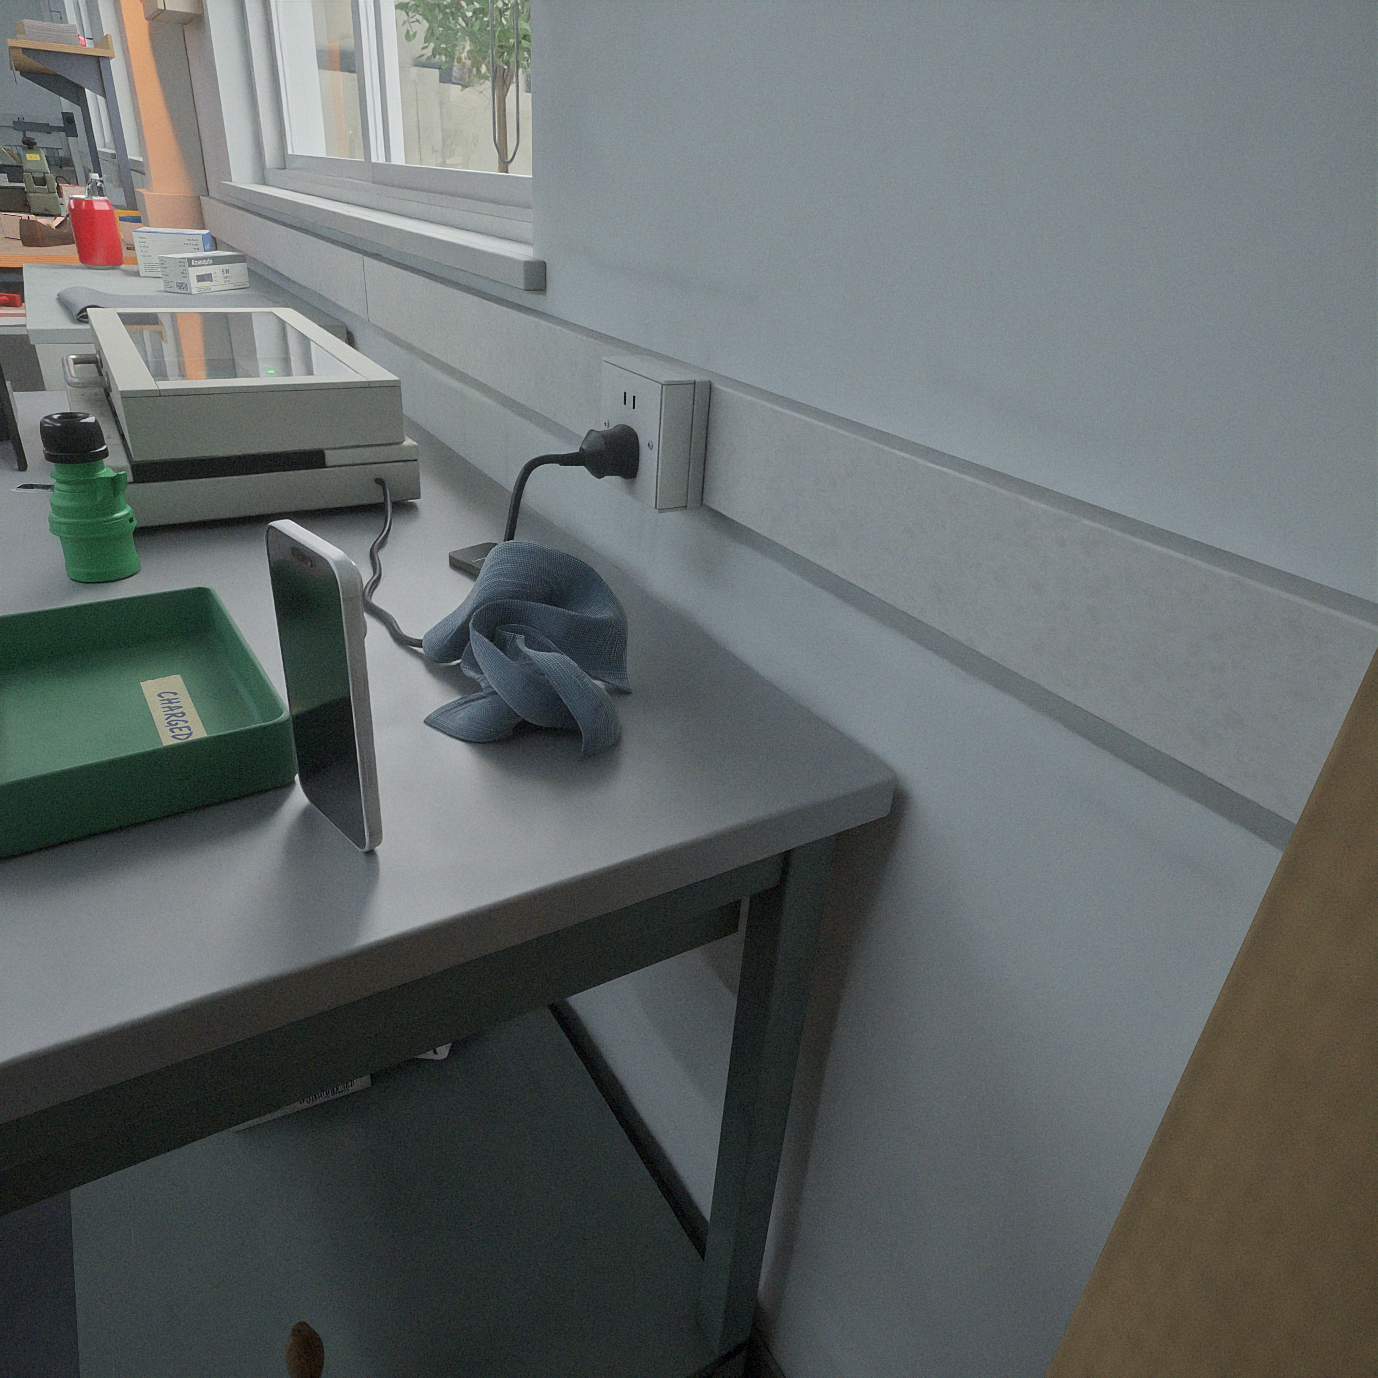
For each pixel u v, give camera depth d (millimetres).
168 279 1580
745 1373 927
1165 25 355
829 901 657
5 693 556
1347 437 331
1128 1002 458
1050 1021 504
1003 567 439
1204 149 352
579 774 528
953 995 566
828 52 501
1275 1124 193
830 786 534
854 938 641
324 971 397
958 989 561
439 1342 820
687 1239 914
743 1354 849
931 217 465
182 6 1905
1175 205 365
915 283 482
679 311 670
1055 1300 543
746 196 582
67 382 867
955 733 521
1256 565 359
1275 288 341
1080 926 474
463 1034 536
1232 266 352
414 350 1198
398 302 1133
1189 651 369
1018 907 507
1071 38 387
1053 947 492
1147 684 388
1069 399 420
